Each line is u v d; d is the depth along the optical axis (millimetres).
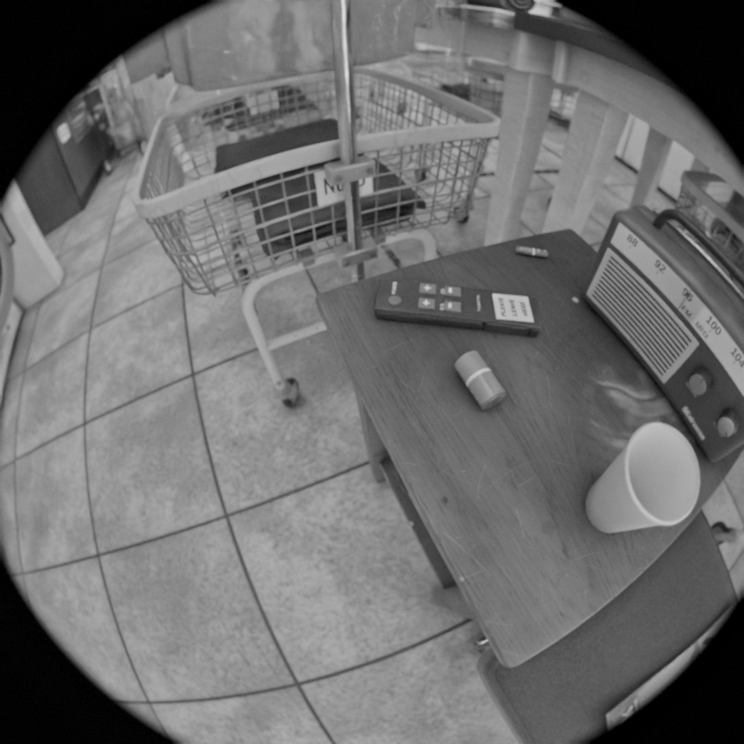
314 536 800
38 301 1302
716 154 282
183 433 934
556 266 446
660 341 311
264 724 531
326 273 1243
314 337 1096
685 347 281
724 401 248
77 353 1099
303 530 807
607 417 330
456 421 333
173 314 1170
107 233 1544
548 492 294
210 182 372
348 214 482
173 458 894
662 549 253
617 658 289
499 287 421
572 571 255
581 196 655
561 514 283
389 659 643
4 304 884
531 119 642
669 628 293
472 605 249
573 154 603
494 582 257
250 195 654
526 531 278
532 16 328
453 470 309
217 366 1049
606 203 1589
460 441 323
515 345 377
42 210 1557
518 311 377
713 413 266
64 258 1480
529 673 300
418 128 429
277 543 789
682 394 303
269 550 779
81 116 1566
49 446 892
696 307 252
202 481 864
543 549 268
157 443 916
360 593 730
